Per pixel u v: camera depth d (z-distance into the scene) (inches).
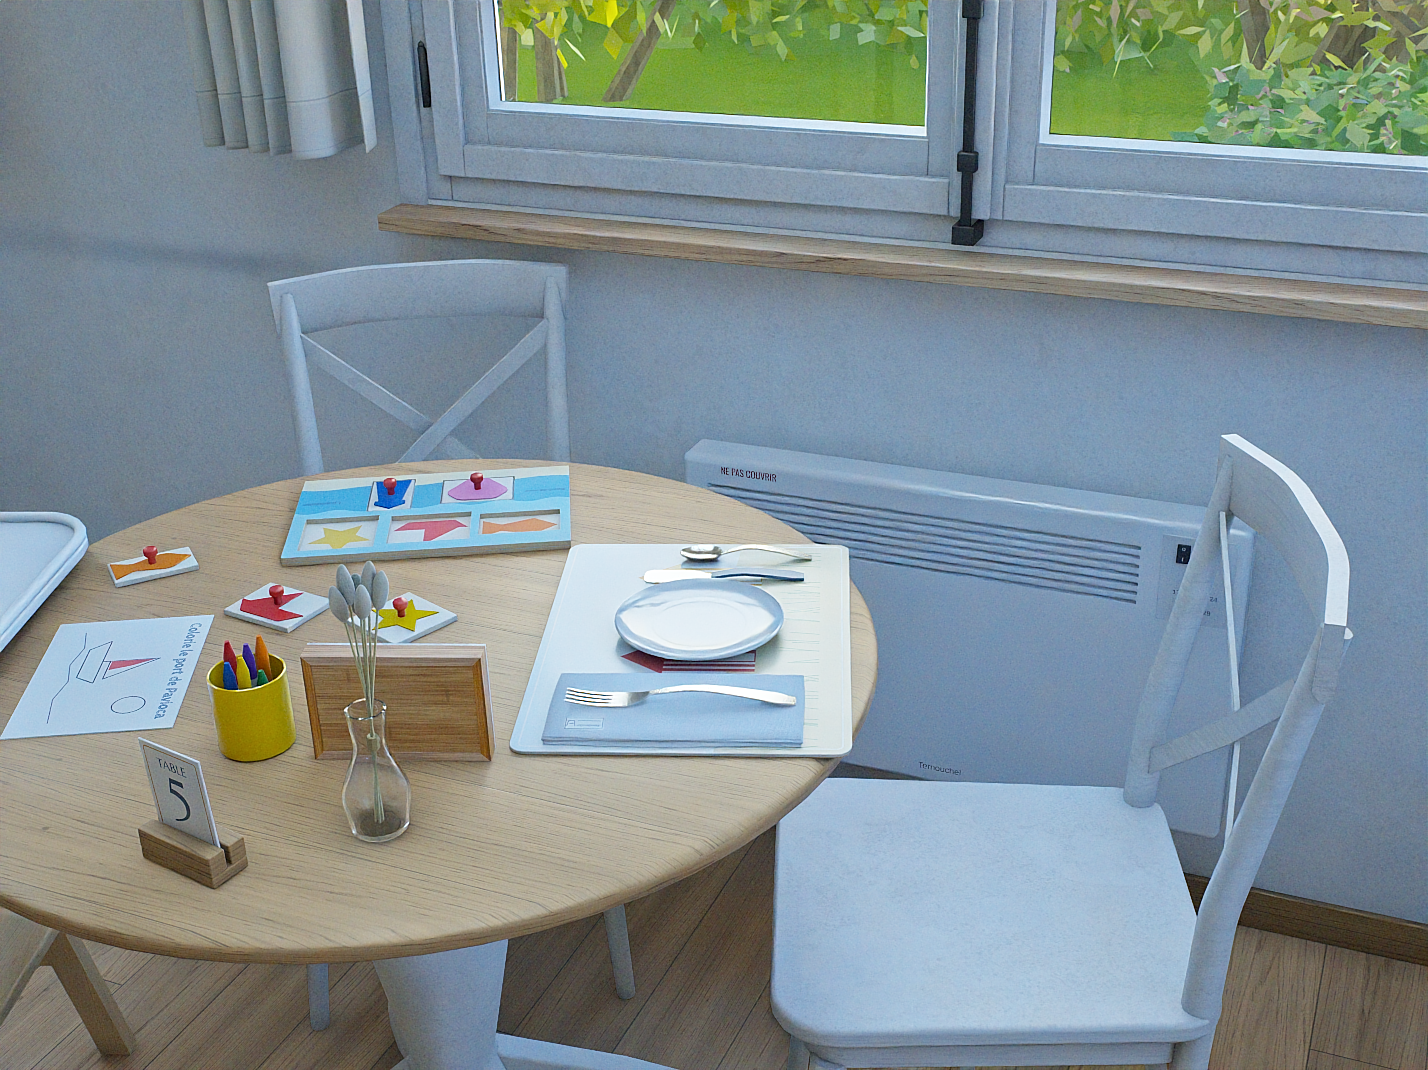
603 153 90.27
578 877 51.22
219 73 90.33
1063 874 68.94
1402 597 82.99
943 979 63.49
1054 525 85.11
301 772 56.80
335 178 97.62
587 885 50.86
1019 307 84.67
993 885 68.43
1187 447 84.19
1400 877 89.10
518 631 65.10
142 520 115.04
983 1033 61.12
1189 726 86.69
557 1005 89.46
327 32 88.70
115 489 114.85
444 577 69.38
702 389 93.73
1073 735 89.57
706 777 55.81
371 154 96.00
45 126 104.48
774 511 91.50
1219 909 59.19
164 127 100.94
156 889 51.31
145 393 110.21
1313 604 59.20
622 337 94.39
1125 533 83.78
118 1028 86.34
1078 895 67.70
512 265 91.03
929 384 88.27
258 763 57.37
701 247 87.14
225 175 100.60
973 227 82.20
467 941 49.48
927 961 64.42
